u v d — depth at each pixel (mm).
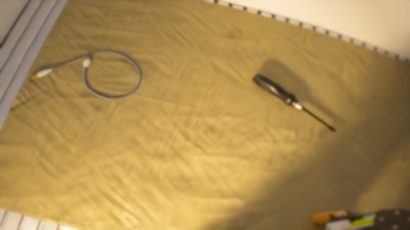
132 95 755
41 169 712
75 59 776
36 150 723
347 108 745
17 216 686
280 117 739
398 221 385
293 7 768
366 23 724
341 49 790
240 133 729
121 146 724
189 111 744
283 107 745
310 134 728
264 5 796
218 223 679
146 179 705
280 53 784
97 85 762
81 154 720
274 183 699
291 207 685
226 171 708
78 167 713
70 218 684
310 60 779
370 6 662
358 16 712
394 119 737
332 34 803
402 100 751
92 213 687
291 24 809
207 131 731
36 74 761
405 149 715
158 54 782
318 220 636
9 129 736
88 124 738
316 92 756
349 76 768
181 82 763
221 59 778
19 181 705
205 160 714
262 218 680
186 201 692
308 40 794
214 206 688
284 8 783
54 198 696
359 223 490
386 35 735
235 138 727
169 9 819
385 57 786
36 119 742
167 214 685
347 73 770
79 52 786
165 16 813
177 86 760
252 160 713
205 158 715
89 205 691
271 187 697
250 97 752
